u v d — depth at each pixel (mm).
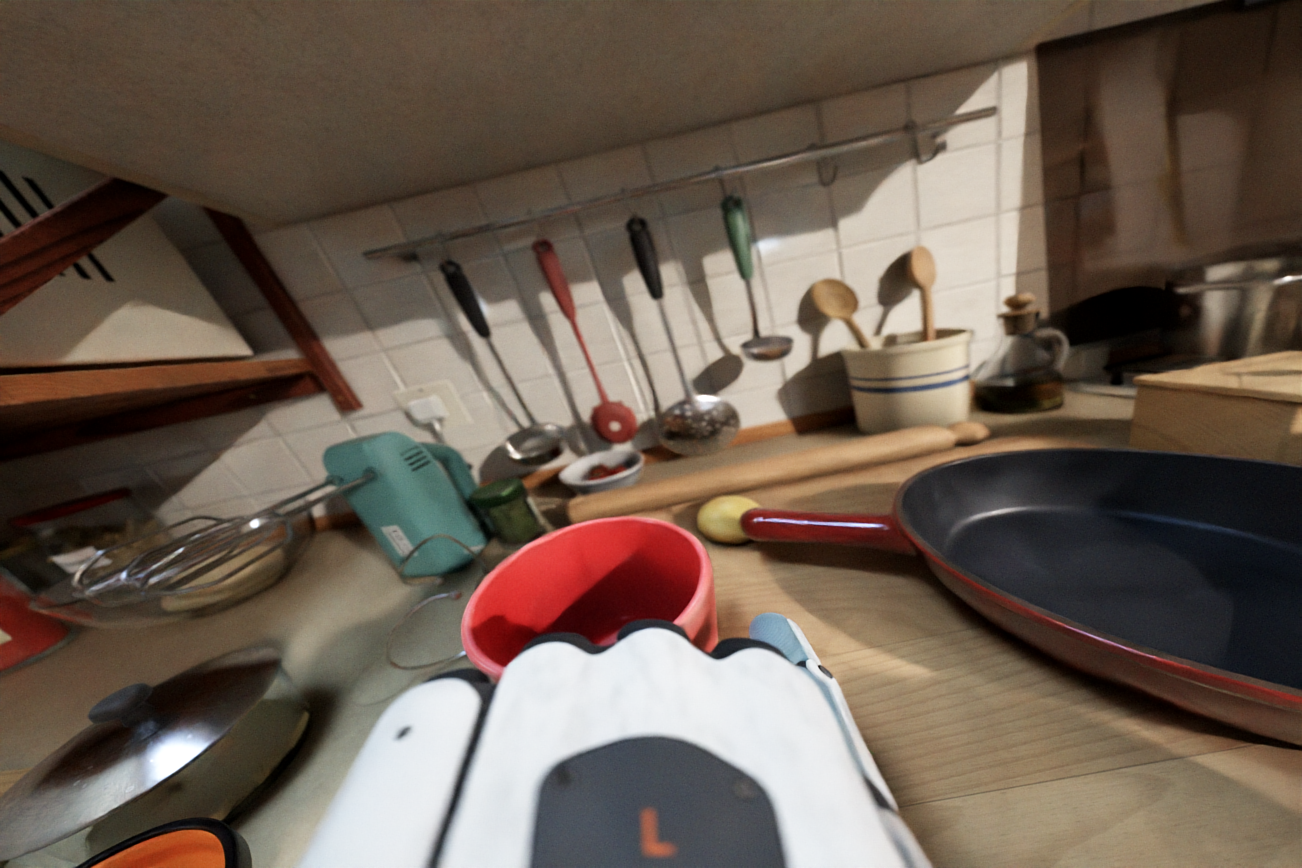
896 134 400
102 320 318
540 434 521
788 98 401
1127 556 203
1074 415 420
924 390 413
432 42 241
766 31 296
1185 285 405
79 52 200
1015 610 147
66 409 322
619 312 489
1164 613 170
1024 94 425
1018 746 138
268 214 405
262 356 488
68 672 349
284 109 268
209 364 363
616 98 338
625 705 61
